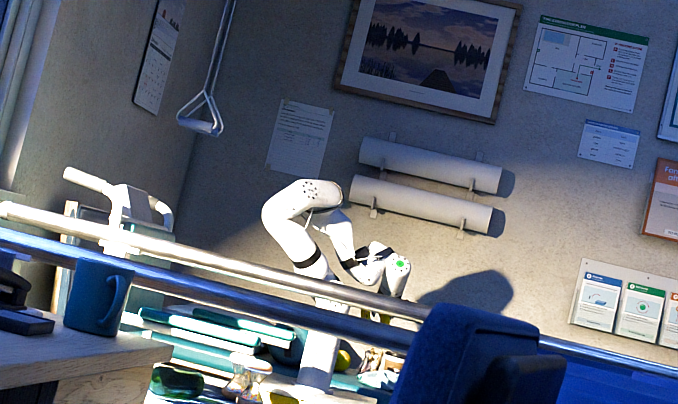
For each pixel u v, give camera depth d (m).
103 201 3.813
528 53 4.615
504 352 0.748
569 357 1.638
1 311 1.483
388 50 4.668
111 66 3.596
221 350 3.800
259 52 4.736
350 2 4.714
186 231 4.698
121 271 1.632
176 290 1.931
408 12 4.674
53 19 3.105
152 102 4.040
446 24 4.653
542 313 4.513
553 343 2.443
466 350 0.625
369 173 4.639
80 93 3.398
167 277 1.934
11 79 3.043
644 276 4.481
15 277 1.665
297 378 3.423
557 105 4.583
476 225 4.459
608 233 4.514
